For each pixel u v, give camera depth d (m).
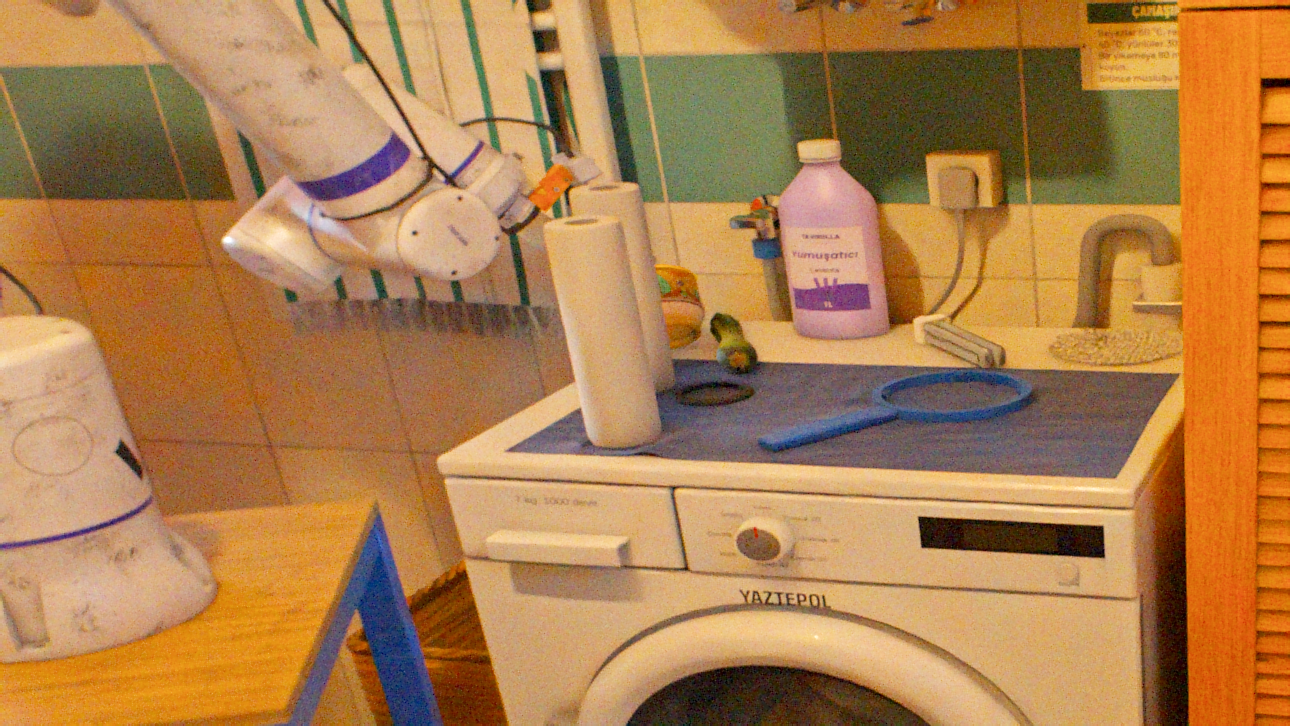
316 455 2.272
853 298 1.821
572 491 1.508
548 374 2.115
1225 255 1.296
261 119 1.386
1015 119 1.802
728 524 1.486
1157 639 1.533
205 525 1.565
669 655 1.528
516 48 1.802
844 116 1.846
